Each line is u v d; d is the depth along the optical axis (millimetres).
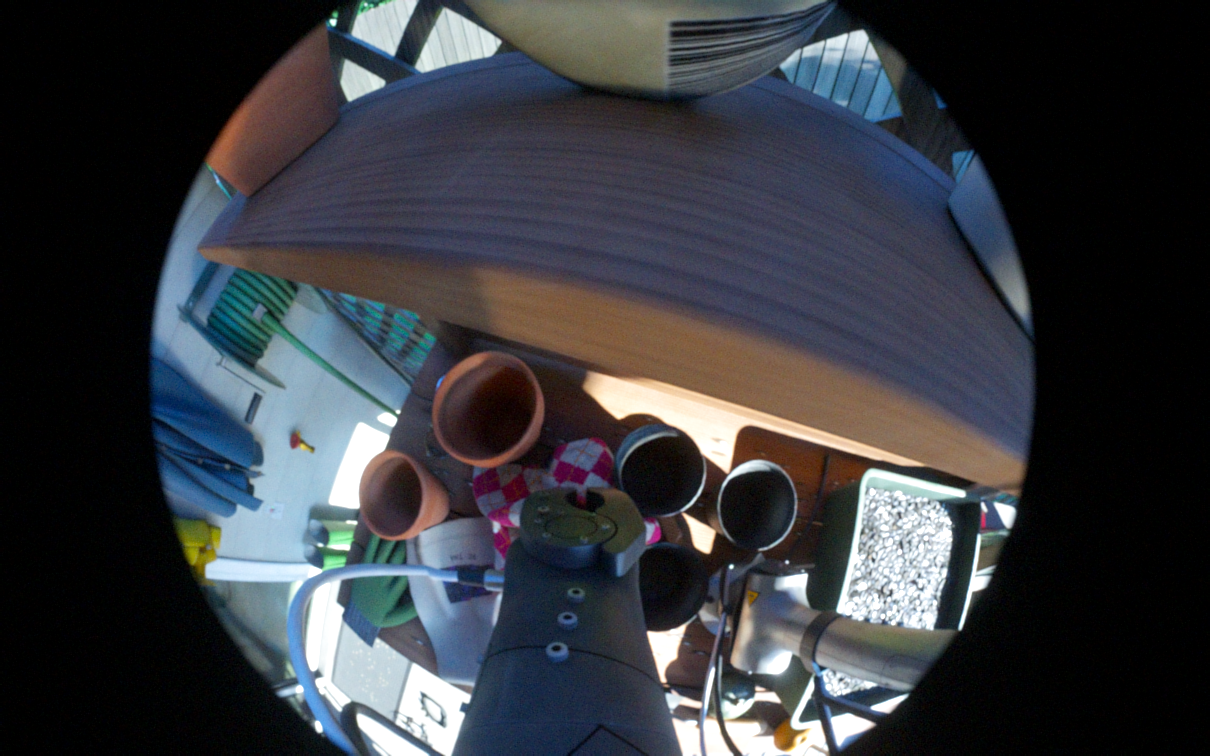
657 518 386
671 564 358
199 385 392
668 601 321
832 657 125
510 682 57
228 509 427
